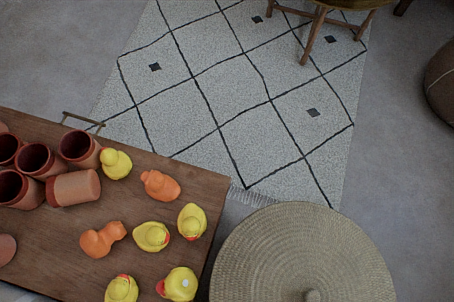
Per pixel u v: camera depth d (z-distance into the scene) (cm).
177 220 77.5
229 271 66.2
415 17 164.0
